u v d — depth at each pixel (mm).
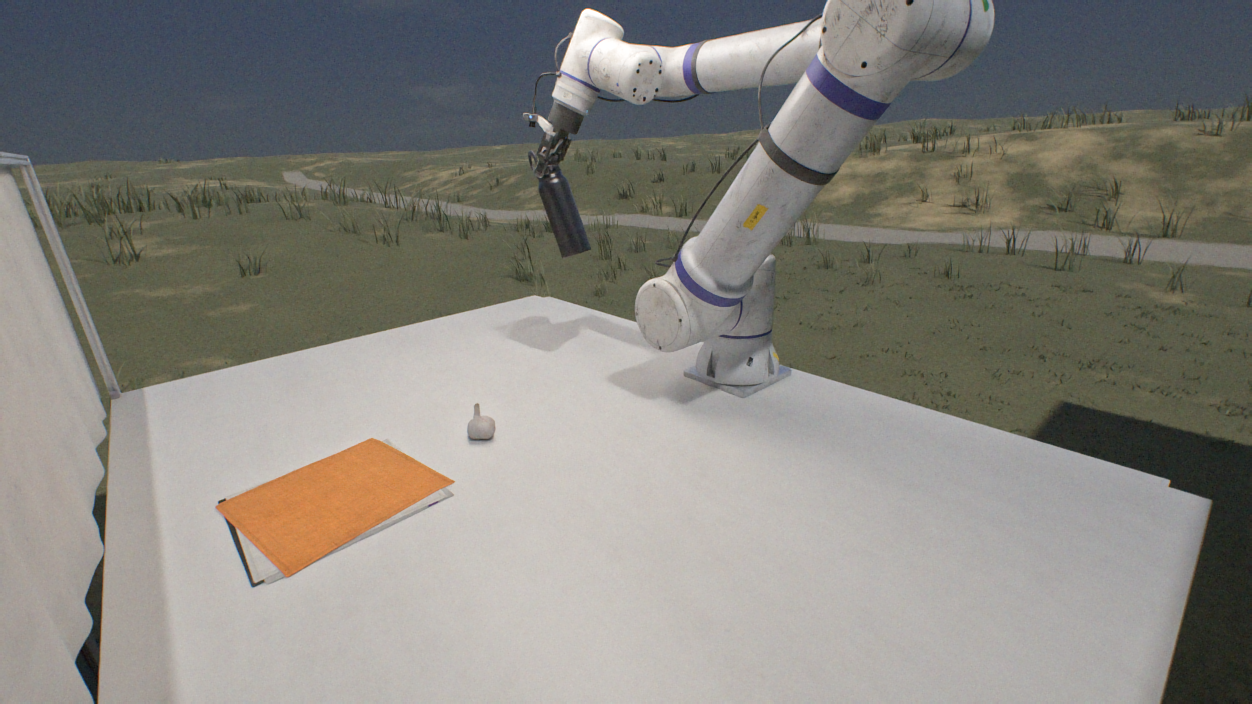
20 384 737
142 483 1022
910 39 671
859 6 697
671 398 1259
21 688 493
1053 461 954
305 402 1331
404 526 868
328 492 958
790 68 980
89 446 1028
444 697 592
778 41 979
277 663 641
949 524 814
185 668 641
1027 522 810
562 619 682
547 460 1032
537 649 643
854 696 572
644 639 649
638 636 654
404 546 823
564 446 1078
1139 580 698
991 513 833
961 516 829
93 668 1359
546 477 979
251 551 824
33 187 1245
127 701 604
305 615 707
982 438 1035
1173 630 628
